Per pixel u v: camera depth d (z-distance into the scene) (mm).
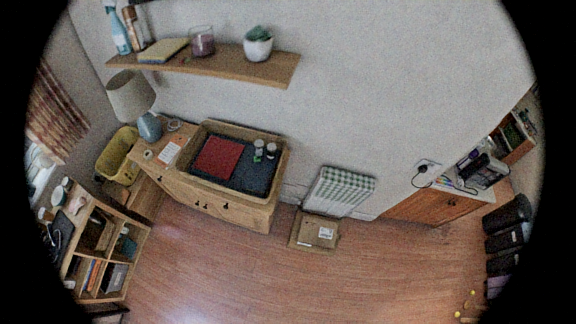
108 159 1168
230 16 495
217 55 523
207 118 960
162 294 985
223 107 859
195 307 984
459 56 371
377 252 1367
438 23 333
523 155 1720
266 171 829
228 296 1085
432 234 1453
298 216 1345
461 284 1075
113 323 601
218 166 820
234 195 790
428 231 1475
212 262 1231
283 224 1488
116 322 633
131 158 825
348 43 487
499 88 361
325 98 678
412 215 1331
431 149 705
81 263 594
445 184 864
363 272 1262
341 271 1270
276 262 1293
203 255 1253
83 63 717
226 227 1420
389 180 985
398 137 718
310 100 705
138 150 861
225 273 1194
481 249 1281
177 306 956
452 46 361
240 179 809
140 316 812
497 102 399
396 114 633
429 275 1195
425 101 544
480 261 1191
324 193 1087
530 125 1462
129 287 936
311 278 1231
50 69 460
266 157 888
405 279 1199
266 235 1419
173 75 756
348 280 1223
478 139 556
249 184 783
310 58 565
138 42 506
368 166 934
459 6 266
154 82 821
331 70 579
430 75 464
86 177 940
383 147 793
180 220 1392
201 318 938
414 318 955
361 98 631
